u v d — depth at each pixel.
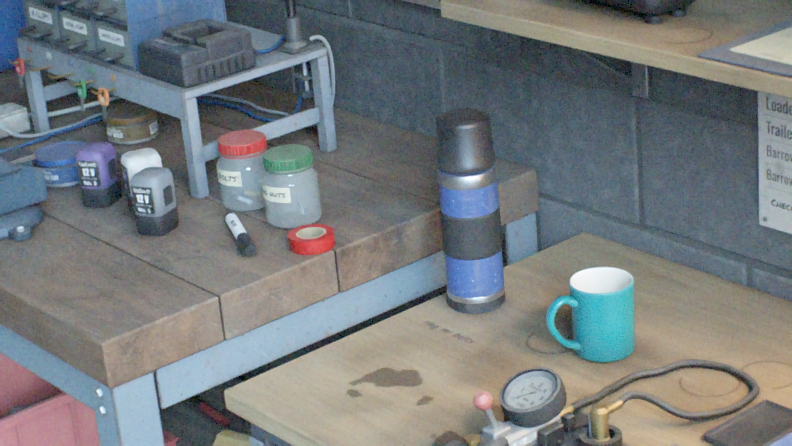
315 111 2.680
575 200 2.555
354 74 2.882
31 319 2.289
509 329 2.264
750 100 2.235
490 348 2.218
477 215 2.262
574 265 2.432
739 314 2.246
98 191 2.562
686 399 2.052
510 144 2.630
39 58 2.820
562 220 2.591
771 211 2.258
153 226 2.445
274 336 2.331
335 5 2.865
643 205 2.455
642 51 2.001
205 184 2.570
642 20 2.096
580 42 2.075
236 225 2.416
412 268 2.465
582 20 2.118
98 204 2.571
